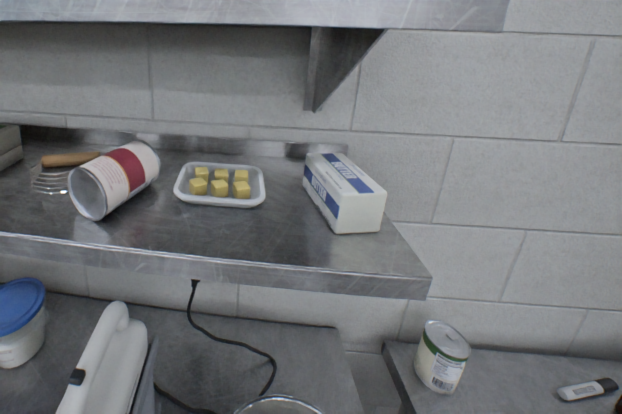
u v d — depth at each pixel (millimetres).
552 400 525
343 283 306
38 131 621
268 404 453
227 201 393
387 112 530
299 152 565
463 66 494
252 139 573
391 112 529
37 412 497
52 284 741
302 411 448
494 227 563
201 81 555
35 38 571
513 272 584
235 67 541
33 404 508
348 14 238
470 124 518
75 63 575
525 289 591
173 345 621
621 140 493
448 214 567
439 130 527
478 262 587
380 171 560
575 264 563
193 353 606
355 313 655
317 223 377
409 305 633
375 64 511
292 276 311
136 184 397
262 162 549
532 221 551
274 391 540
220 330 656
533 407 516
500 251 575
